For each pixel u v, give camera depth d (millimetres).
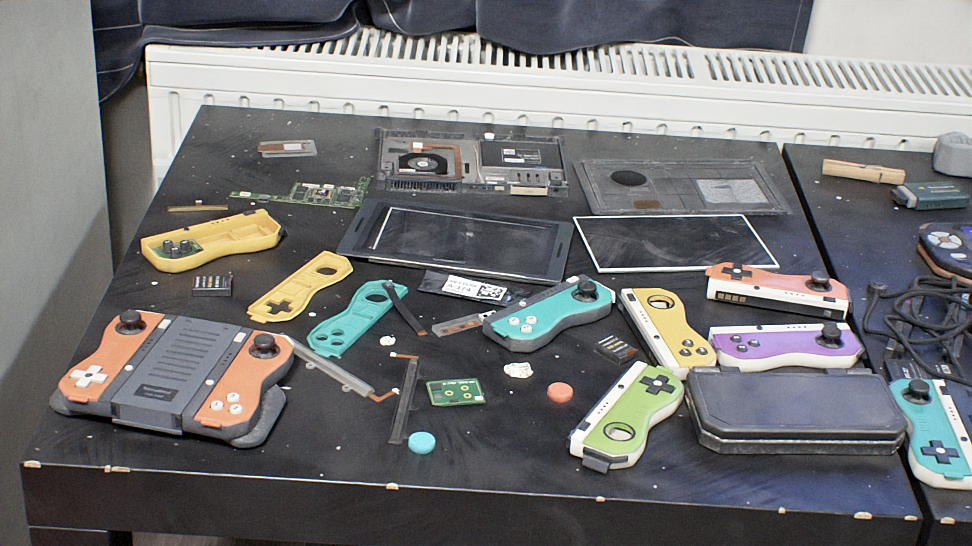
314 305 1001
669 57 1350
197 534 851
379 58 1298
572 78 1287
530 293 1035
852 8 1403
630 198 1182
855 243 1139
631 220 1142
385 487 830
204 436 858
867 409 895
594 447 852
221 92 1301
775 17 1364
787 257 1110
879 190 1230
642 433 866
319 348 948
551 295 1007
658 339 963
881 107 1295
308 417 882
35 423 1121
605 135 1297
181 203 1125
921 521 835
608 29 1346
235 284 1019
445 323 984
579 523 841
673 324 982
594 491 836
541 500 832
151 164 1507
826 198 1209
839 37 1419
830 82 1320
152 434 857
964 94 1313
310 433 868
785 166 1263
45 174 1106
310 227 1103
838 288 1042
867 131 1308
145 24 1325
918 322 998
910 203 1197
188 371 876
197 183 1158
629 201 1177
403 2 1340
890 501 846
